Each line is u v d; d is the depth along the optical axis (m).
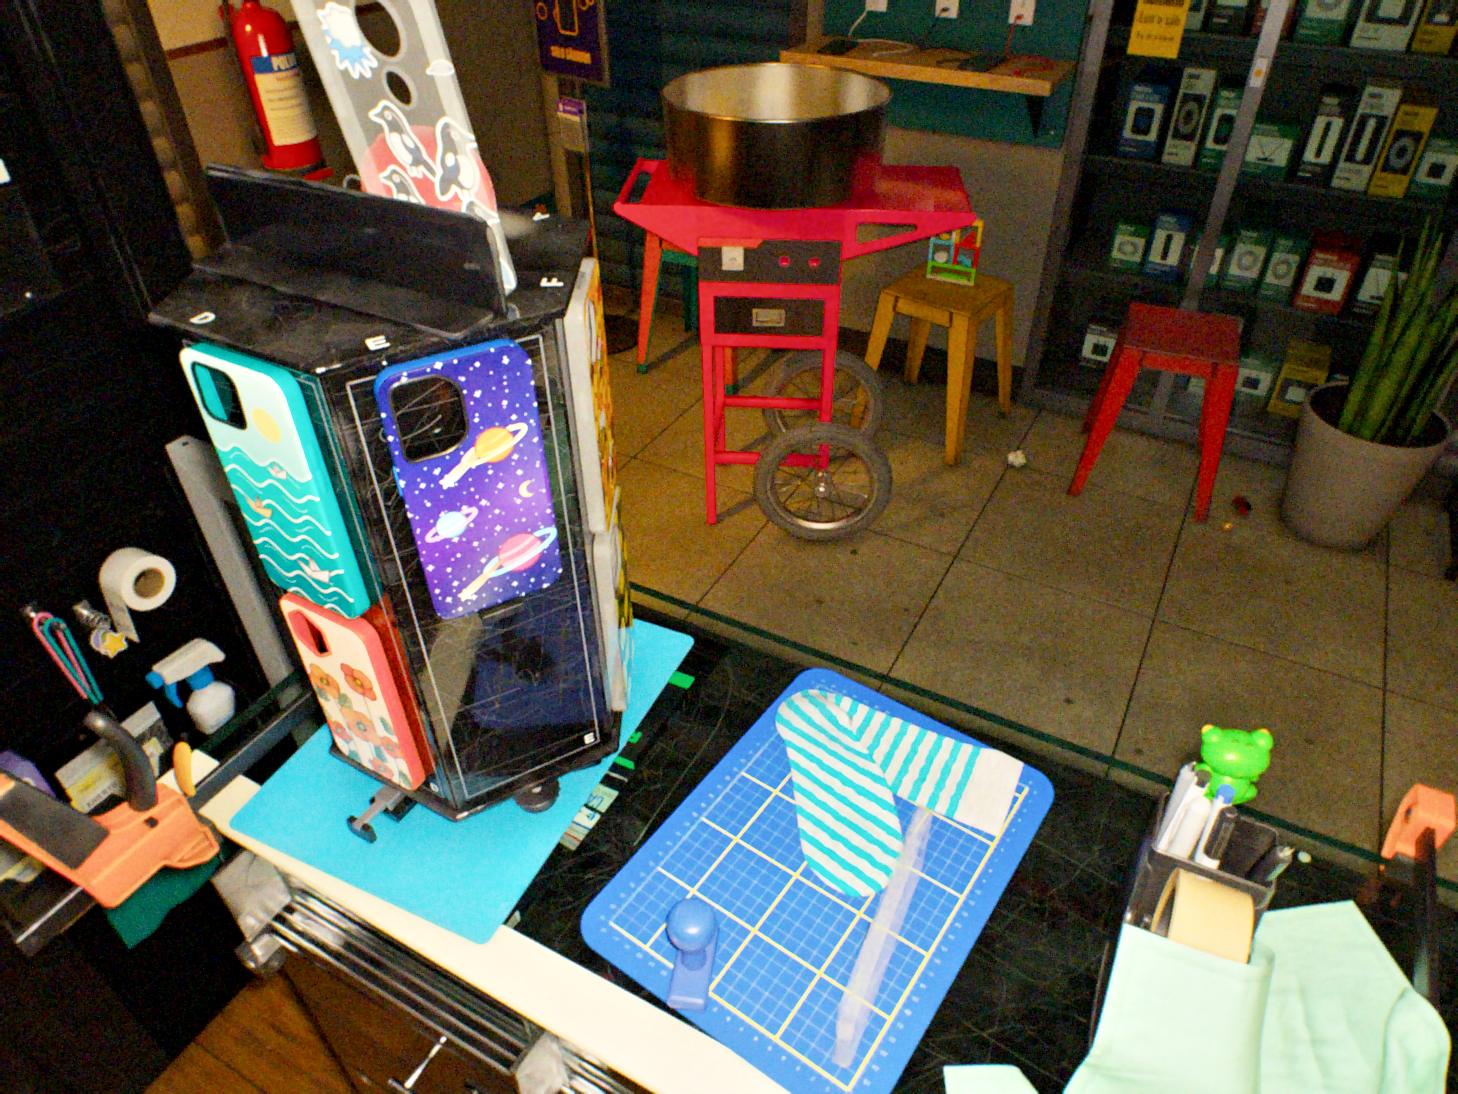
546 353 0.502
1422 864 0.631
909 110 2.739
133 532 1.202
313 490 0.491
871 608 2.359
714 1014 0.583
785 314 2.221
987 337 3.053
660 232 2.126
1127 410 2.968
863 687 0.793
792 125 1.884
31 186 0.985
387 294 0.494
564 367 0.521
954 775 0.718
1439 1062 0.515
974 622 2.317
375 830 0.687
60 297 1.043
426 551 0.518
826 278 2.159
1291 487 2.545
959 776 0.717
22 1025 1.263
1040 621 2.318
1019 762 0.724
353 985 0.796
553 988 0.599
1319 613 2.332
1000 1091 0.543
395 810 0.676
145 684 1.282
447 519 0.513
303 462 0.480
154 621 1.266
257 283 0.509
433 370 0.463
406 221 0.472
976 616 2.334
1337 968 0.603
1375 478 2.342
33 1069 1.297
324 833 0.685
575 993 0.597
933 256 2.990
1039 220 2.774
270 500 0.520
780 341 2.266
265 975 0.796
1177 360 2.434
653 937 0.623
